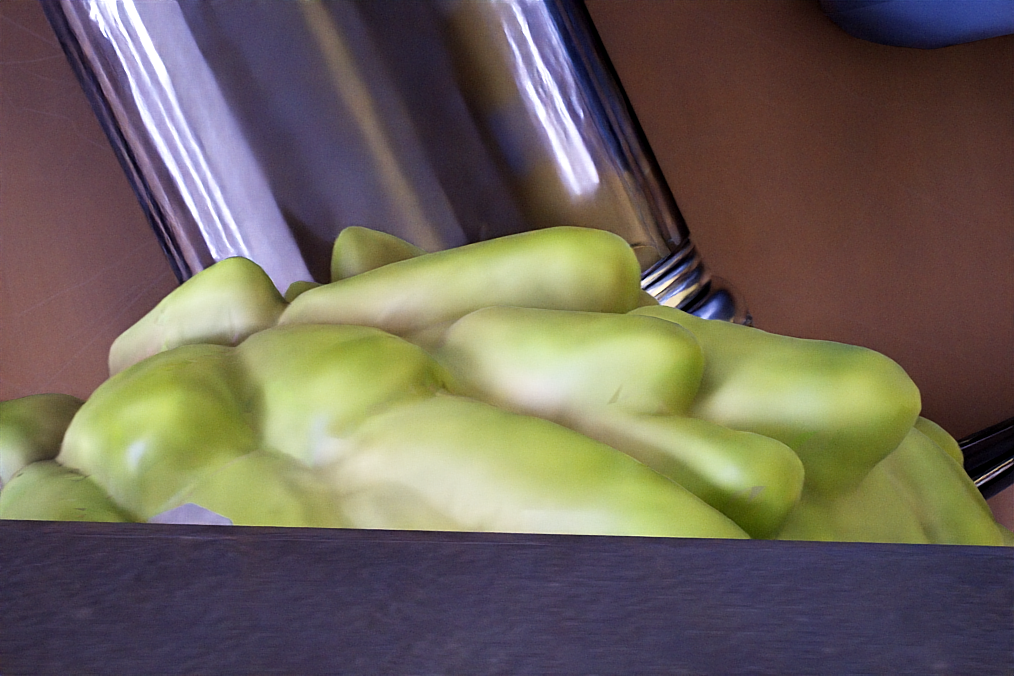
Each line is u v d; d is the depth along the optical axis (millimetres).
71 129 311
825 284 363
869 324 366
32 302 309
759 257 358
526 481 147
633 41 349
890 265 368
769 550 51
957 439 373
